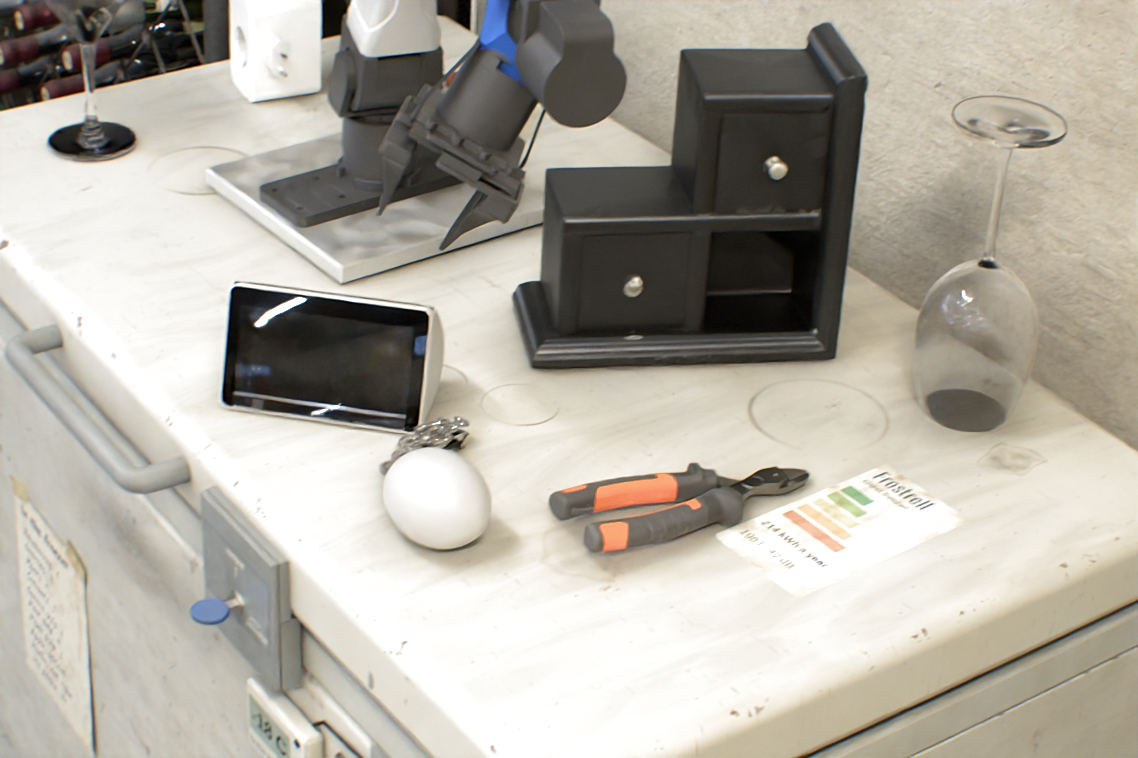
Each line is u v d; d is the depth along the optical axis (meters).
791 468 1.584
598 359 1.690
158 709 1.825
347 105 1.828
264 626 1.526
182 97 2.080
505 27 1.468
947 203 1.904
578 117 1.443
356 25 1.784
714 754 1.360
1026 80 1.787
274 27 2.039
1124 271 1.755
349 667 1.462
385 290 1.784
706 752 1.354
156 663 1.798
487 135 1.503
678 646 1.413
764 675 1.392
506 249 1.854
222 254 1.821
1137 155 1.710
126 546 1.782
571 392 1.667
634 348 1.694
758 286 1.768
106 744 1.968
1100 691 1.618
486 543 1.497
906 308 1.806
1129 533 1.550
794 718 1.392
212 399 1.631
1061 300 1.823
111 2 1.887
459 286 1.796
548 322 1.710
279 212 1.846
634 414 1.646
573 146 2.031
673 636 1.422
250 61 2.052
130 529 1.764
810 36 1.696
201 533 1.640
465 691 1.364
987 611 1.473
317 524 1.504
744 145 1.644
